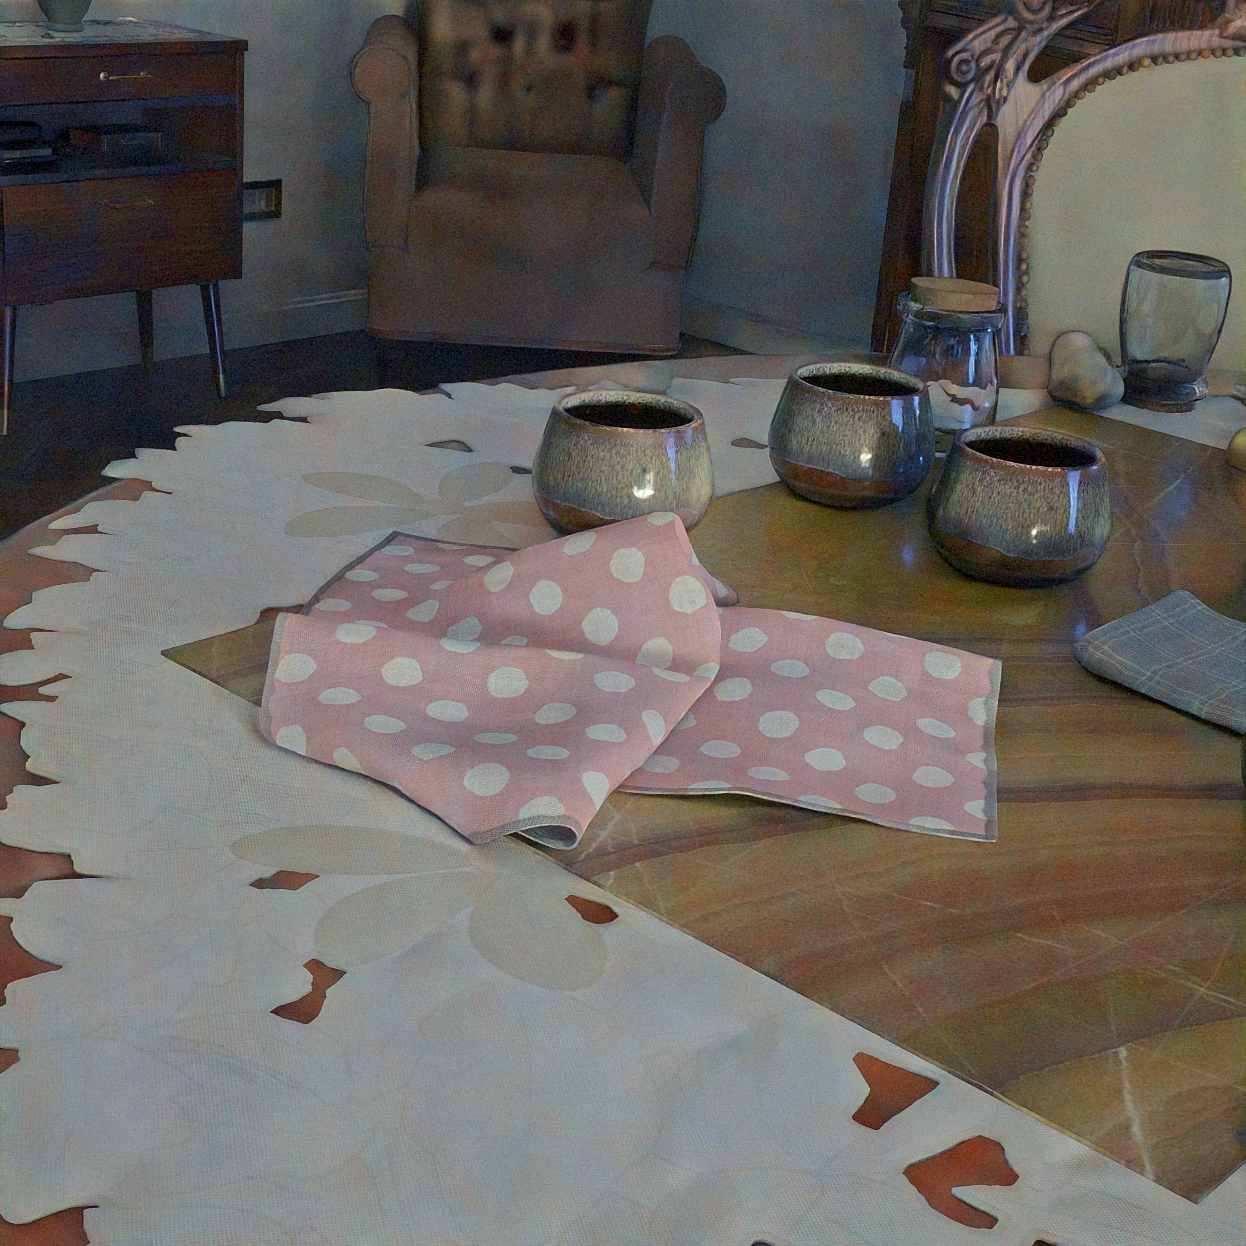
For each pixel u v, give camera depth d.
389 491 0.926
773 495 0.960
